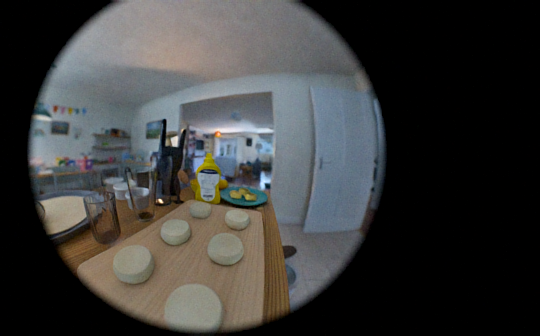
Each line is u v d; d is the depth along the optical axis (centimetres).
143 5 47.9
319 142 104.8
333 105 94.2
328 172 99.8
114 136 245.9
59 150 136.2
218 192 39.7
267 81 149.9
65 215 16.0
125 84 175.4
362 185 76.7
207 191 38.9
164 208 34.4
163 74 163.3
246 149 726.1
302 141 132.5
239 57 123.2
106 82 153.8
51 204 16.9
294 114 135.9
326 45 63.2
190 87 211.9
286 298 7.0
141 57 116.1
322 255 65.1
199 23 75.4
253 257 14.2
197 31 85.6
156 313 5.4
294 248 45.1
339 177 92.8
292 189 138.8
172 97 233.0
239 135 744.5
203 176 39.0
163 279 10.0
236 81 171.8
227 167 404.9
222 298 7.9
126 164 246.3
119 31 67.4
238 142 734.5
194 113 382.5
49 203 16.8
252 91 161.4
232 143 788.1
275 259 14.3
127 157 269.8
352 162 85.3
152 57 120.1
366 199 72.5
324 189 102.3
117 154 272.9
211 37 93.8
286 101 139.8
